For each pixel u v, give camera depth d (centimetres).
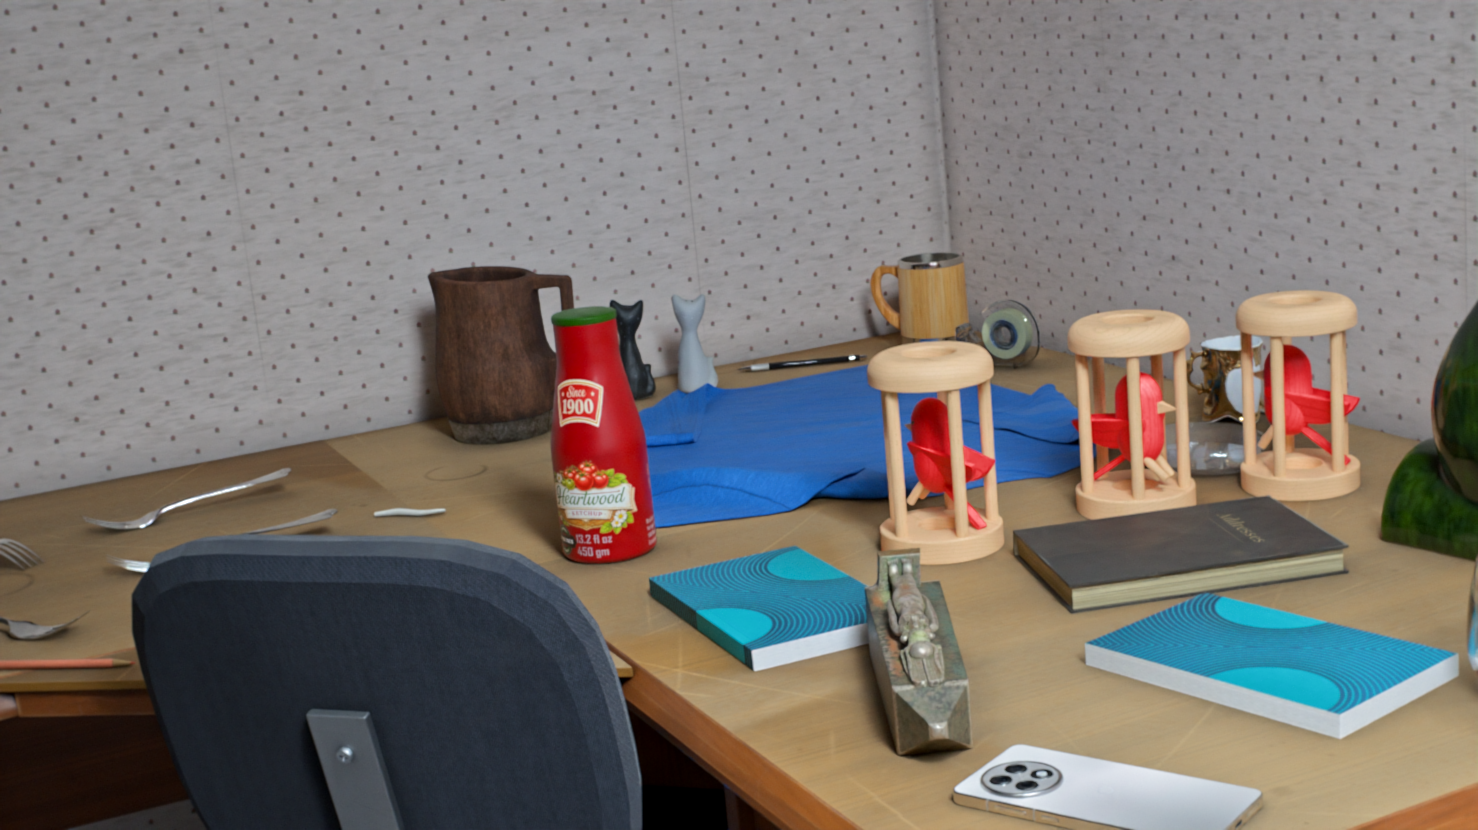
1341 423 161.4
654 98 228.6
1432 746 112.8
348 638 124.3
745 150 234.9
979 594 146.6
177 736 135.6
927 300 231.0
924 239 248.2
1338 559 143.4
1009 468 179.3
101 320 205.3
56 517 193.9
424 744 127.0
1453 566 142.7
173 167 205.8
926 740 116.2
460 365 205.5
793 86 236.2
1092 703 124.0
